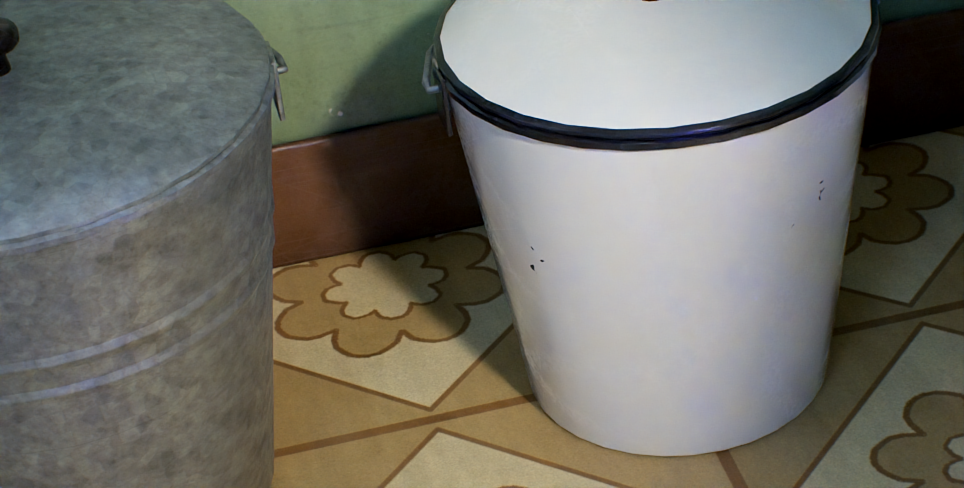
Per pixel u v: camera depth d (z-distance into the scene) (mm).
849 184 1327
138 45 1262
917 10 1593
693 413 1353
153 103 1215
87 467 1247
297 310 1539
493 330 1499
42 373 1199
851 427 1385
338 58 1515
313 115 1533
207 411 1274
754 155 1241
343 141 1541
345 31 1507
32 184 1166
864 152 1630
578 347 1342
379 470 1394
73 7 1306
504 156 1277
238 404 1298
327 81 1522
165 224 1181
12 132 1197
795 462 1363
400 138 1549
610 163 1238
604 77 1253
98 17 1292
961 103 1633
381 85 1532
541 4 1319
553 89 1255
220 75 1241
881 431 1379
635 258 1278
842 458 1362
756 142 1236
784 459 1367
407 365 1477
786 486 1347
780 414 1379
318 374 1479
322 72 1518
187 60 1251
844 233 1352
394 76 1531
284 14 1491
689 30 1277
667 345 1318
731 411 1357
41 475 1245
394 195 1571
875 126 1627
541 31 1295
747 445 1380
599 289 1301
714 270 1284
